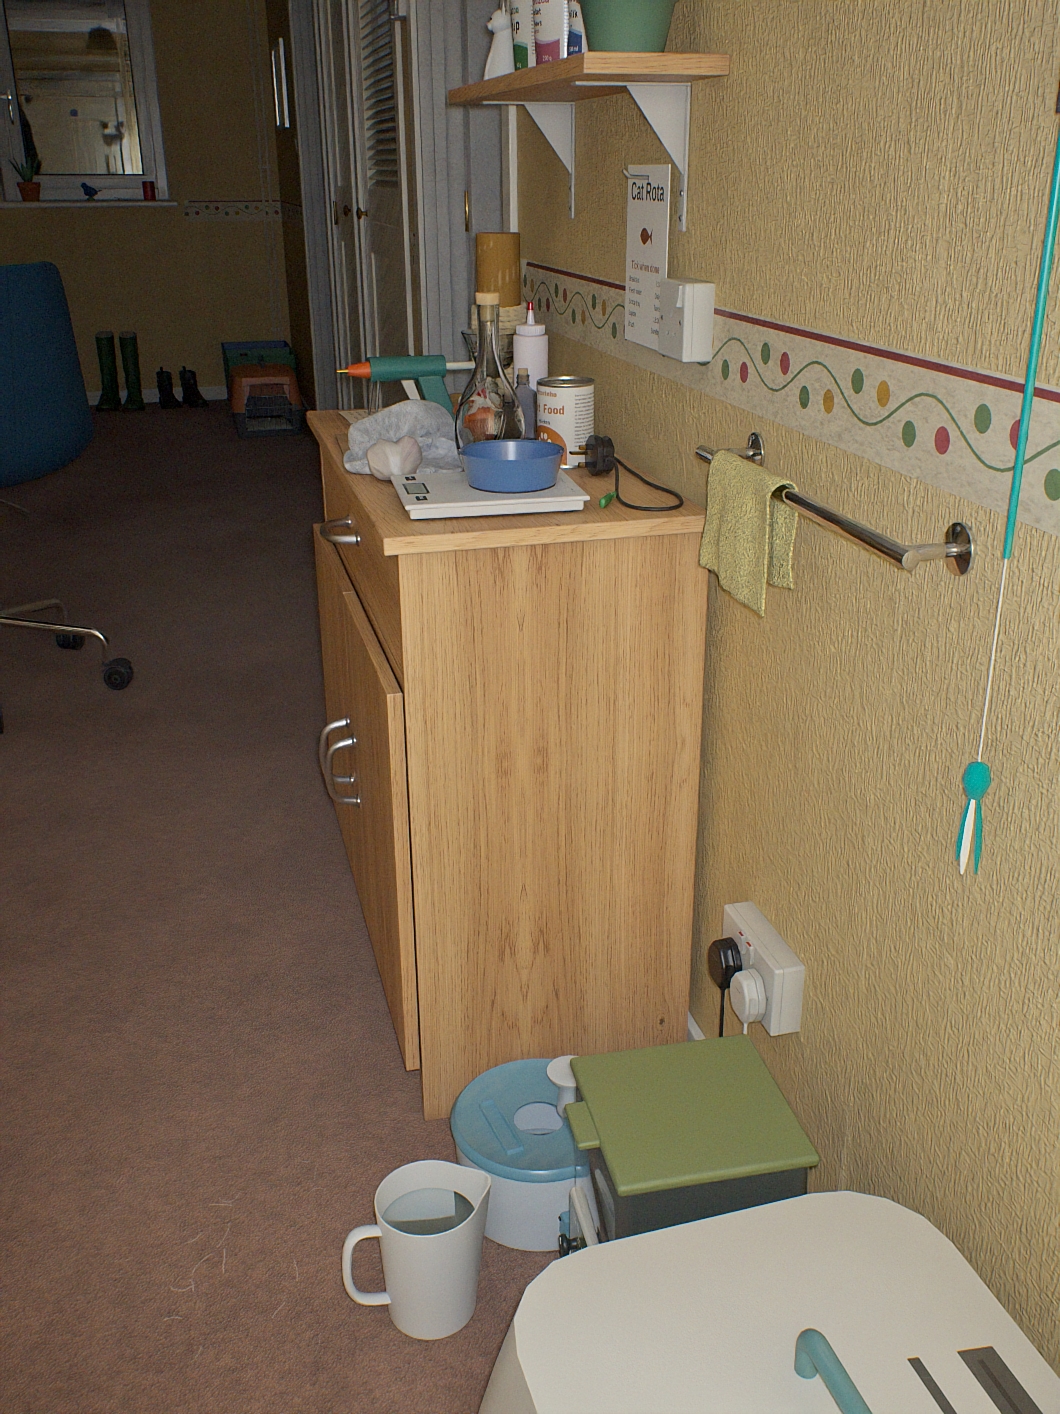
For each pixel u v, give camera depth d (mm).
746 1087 1270
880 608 1179
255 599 3770
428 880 1569
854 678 1240
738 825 1561
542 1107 1644
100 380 6895
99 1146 1659
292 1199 1572
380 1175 1608
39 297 2698
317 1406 1309
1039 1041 1010
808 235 1239
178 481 5207
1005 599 993
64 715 2971
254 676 3196
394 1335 1388
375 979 1997
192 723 2926
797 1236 1015
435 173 3031
